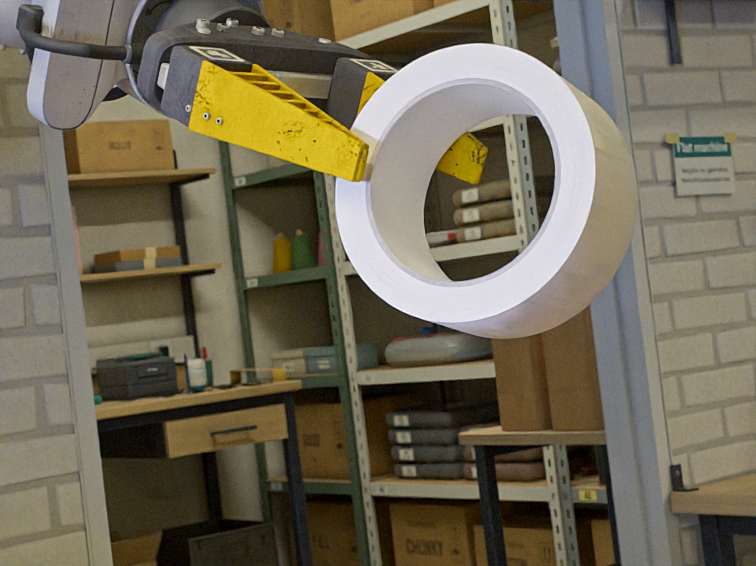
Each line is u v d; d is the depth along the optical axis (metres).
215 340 6.268
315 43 0.748
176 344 6.113
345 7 5.689
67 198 2.272
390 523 5.968
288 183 6.484
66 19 0.726
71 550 2.234
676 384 2.931
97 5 0.733
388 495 5.660
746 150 3.088
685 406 2.942
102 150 5.753
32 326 2.229
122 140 5.798
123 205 6.087
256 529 5.680
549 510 5.542
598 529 4.913
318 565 6.122
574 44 2.946
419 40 5.775
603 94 2.917
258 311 6.390
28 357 2.219
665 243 2.943
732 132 3.056
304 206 6.554
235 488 6.267
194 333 6.178
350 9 5.666
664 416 2.911
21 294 2.221
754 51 3.126
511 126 4.995
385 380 5.616
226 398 5.522
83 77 0.743
